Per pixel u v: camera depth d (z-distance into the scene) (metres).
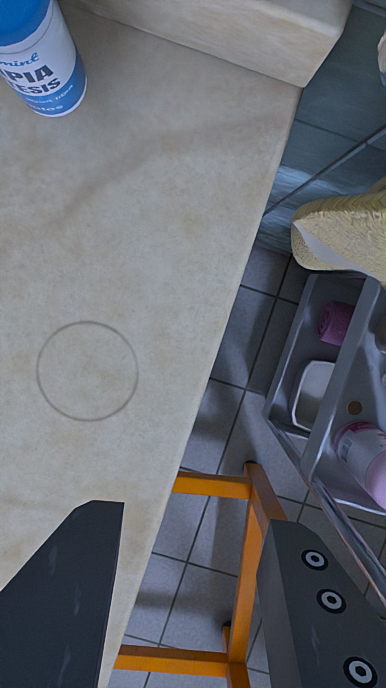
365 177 0.441
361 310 0.715
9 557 0.294
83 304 0.277
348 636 0.144
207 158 0.269
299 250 0.421
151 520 0.294
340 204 0.270
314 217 0.305
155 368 0.283
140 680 1.238
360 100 0.303
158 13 0.236
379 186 0.286
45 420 0.284
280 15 0.207
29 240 0.272
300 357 1.074
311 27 0.208
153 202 0.271
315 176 0.495
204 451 1.170
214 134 0.268
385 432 0.715
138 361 0.282
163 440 0.288
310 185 0.524
